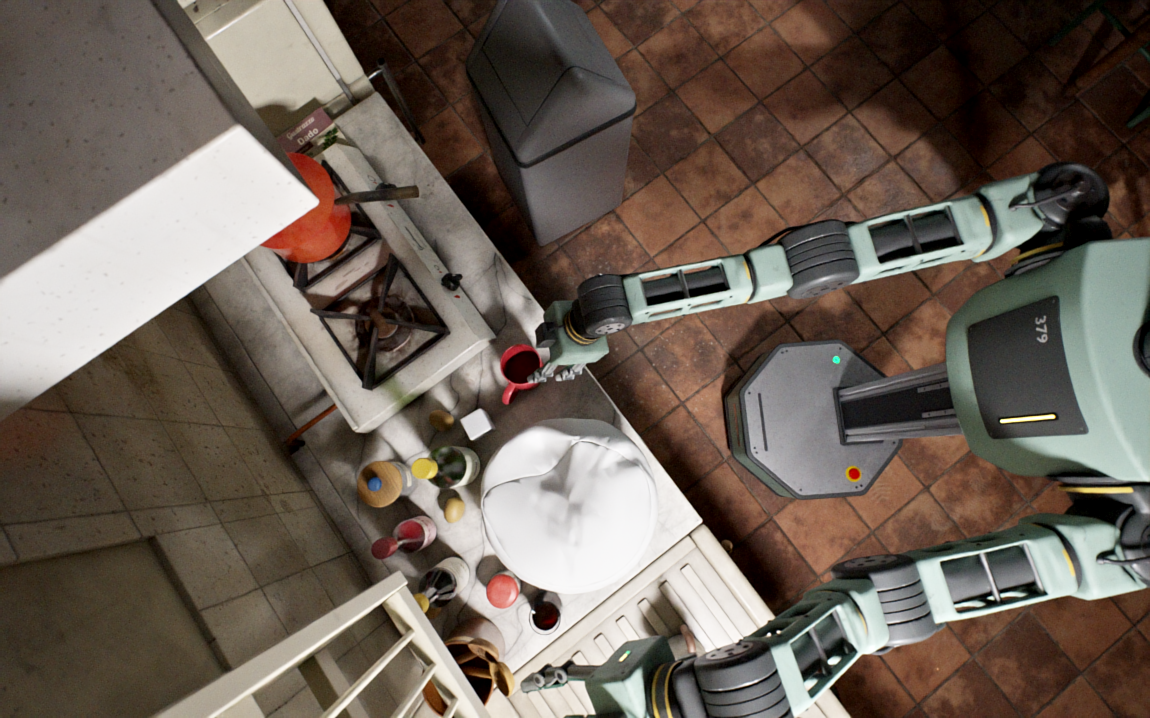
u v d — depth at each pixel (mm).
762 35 2293
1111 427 656
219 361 1158
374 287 1140
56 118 339
